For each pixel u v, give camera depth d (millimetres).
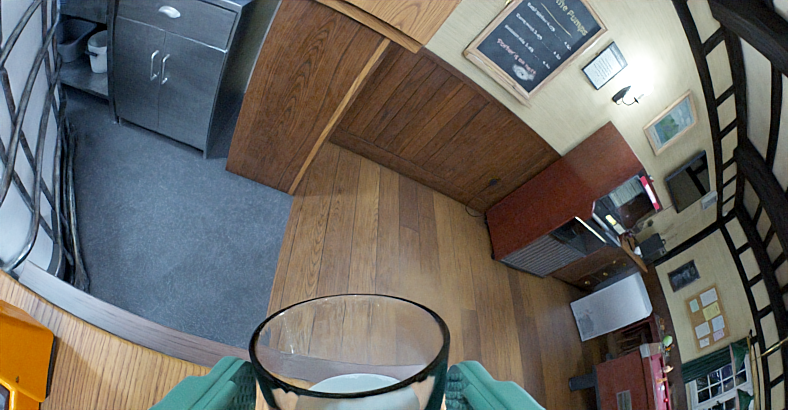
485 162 2130
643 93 1312
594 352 2707
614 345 3194
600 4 1045
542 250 2138
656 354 1759
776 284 1341
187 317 974
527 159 2080
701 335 2421
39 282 124
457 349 1667
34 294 103
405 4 754
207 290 1083
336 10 802
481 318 1926
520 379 1822
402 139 1983
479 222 2540
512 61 1446
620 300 2338
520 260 2297
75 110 948
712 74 1097
